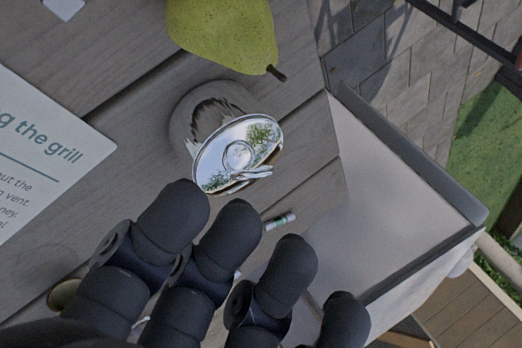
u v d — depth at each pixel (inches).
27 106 11.02
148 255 3.62
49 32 10.16
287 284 4.10
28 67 10.44
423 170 44.21
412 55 76.12
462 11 75.56
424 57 78.99
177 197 3.63
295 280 4.10
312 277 4.20
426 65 81.47
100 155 13.50
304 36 15.17
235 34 9.48
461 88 98.18
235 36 9.48
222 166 13.29
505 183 200.22
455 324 135.35
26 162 12.15
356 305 3.91
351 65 67.81
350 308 3.87
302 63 16.09
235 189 14.76
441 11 48.65
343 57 65.22
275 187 21.42
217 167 13.22
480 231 35.71
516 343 128.78
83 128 12.45
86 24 10.53
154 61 12.36
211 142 12.47
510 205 247.79
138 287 3.55
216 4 9.52
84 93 11.79
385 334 115.96
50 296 16.26
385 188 38.37
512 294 262.74
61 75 11.06
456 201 41.88
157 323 3.88
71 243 15.70
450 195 42.27
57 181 13.25
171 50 12.43
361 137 42.63
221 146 12.70
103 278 3.44
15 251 14.39
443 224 36.17
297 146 19.92
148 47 11.94
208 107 13.02
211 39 9.64
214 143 12.51
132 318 3.51
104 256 3.59
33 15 9.72
